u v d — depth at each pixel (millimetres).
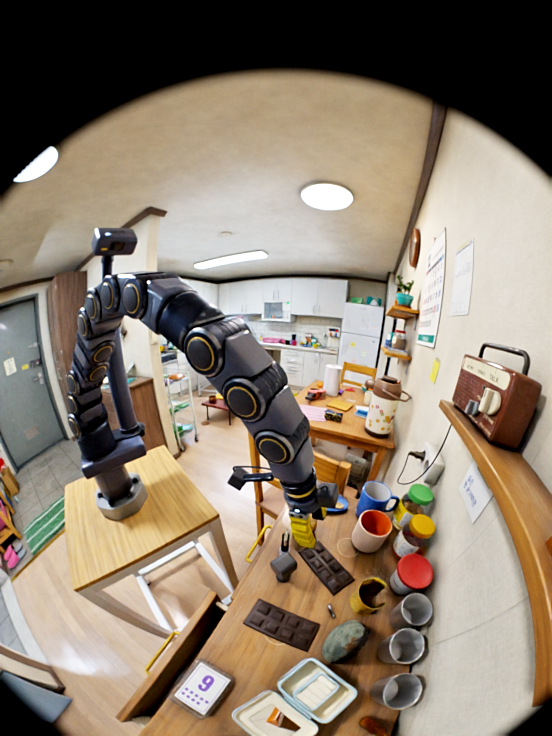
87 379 284
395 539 442
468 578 217
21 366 1257
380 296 3097
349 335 3080
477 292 313
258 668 224
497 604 129
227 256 2244
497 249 179
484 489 264
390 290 2489
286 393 198
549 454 129
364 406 1484
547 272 80
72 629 481
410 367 1096
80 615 582
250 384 167
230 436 2434
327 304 3268
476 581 195
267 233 1577
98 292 163
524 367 150
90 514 442
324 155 420
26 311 1048
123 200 549
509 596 117
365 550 435
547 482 125
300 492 240
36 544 806
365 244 1597
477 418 237
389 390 943
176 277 175
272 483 893
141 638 625
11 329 939
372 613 315
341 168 512
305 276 3384
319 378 3752
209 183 654
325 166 515
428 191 440
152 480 605
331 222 1240
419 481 621
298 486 237
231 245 1882
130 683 378
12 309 837
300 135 282
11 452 1298
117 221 770
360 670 214
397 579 340
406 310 959
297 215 1173
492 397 192
